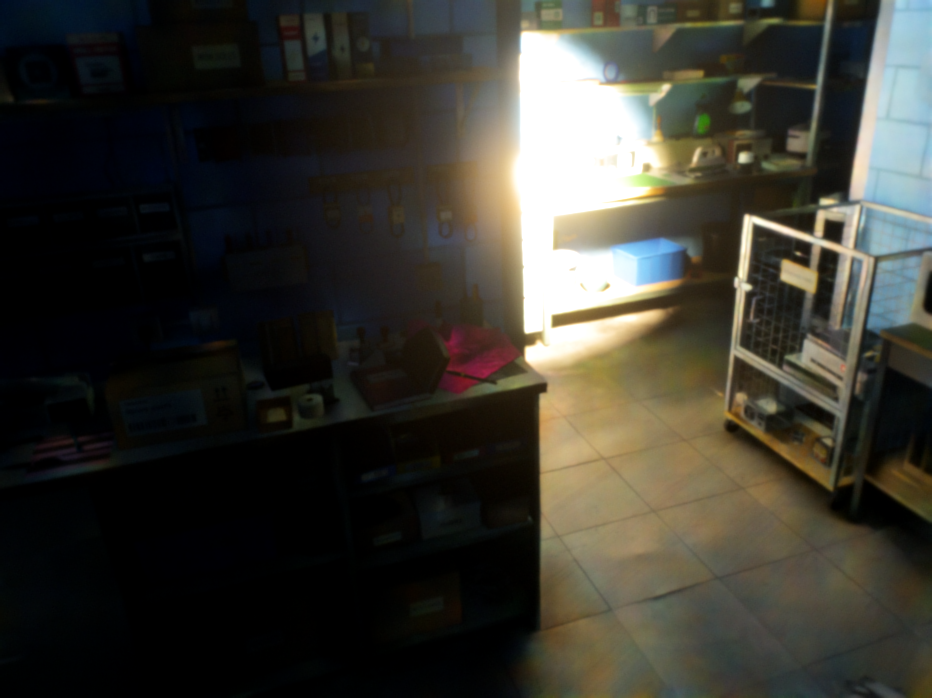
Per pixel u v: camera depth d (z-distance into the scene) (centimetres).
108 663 187.2
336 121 196.8
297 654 213.8
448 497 216.7
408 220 221.4
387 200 217.1
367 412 186.3
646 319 466.4
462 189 223.3
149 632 202.4
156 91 168.2
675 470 313.1
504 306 243.5
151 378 173.0
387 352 215.2
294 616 208.7
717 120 491.6
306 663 215.5
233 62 170.4
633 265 464.2
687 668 219.3
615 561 263.1
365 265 222.3
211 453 174.5
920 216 287.5
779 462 315.4
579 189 403.9
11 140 181.7
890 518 278.5
